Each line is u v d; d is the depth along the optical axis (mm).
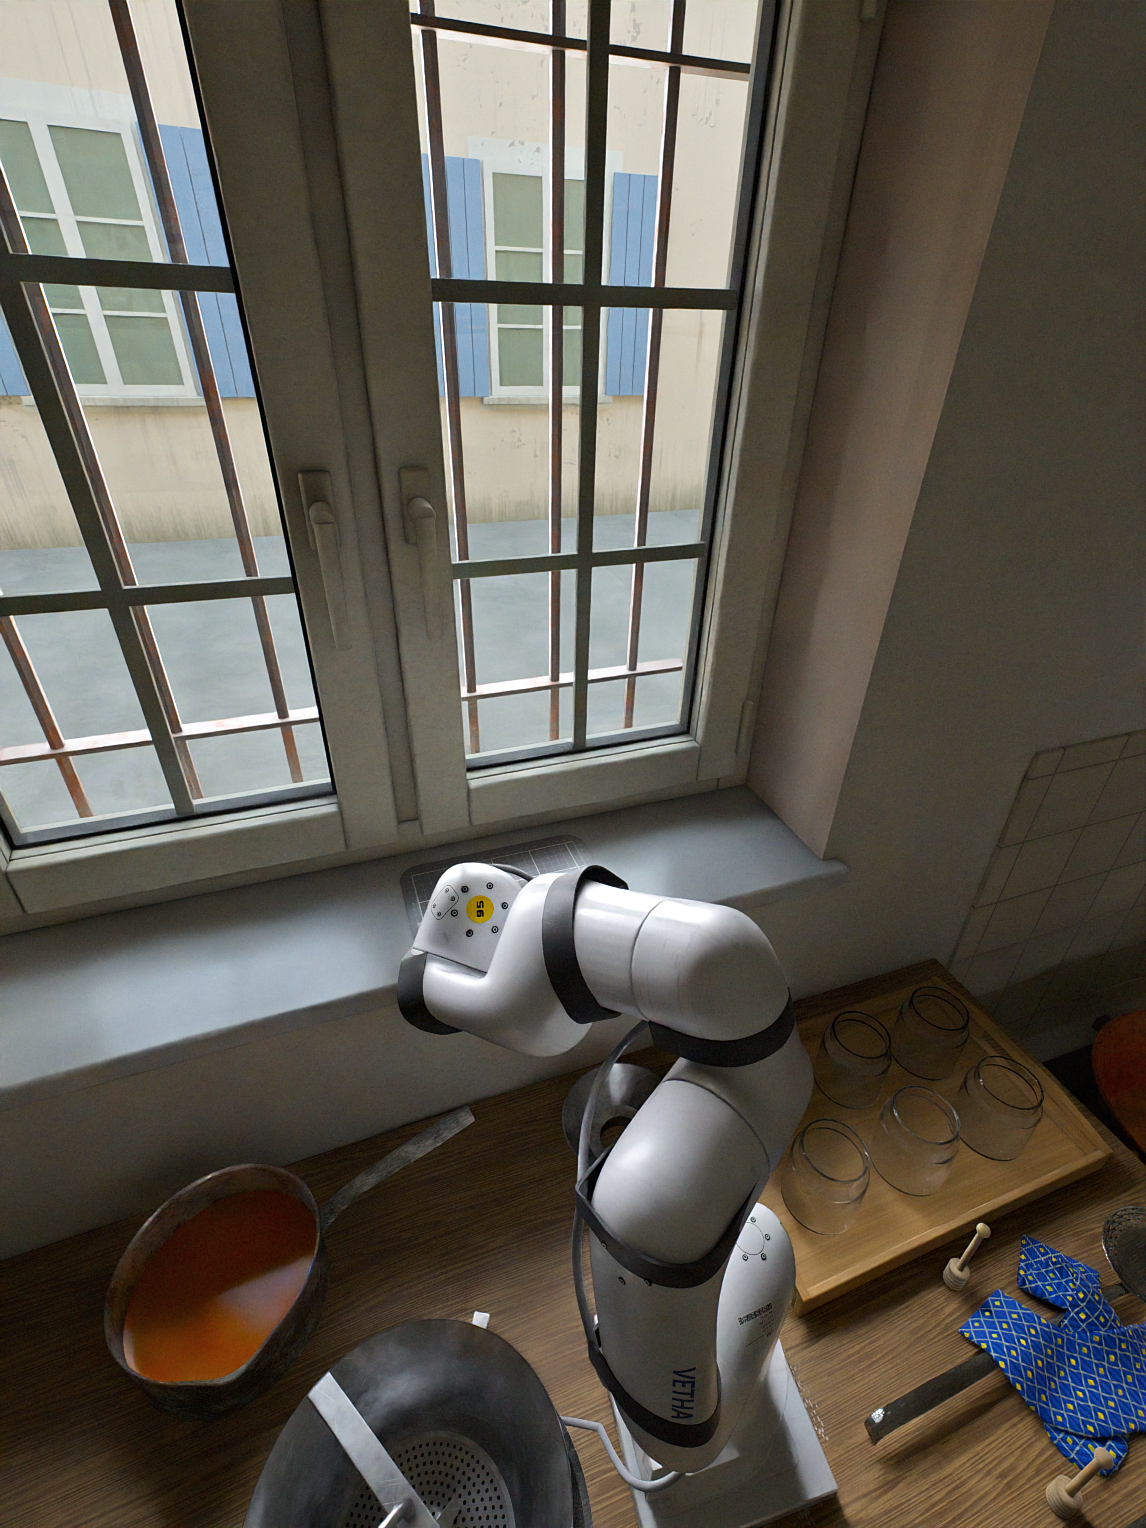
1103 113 595
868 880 1024
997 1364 729
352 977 779
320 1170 880
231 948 808
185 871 826
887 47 677
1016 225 615
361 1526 561
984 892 1133
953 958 1208
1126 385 740
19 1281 782
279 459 654
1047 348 686
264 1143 858
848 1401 717
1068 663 933
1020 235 621
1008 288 641
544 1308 770
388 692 826
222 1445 679
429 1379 594
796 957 1058
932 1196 870
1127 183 632
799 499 886
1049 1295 783
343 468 675
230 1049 767
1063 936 1304
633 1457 665
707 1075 441
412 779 895
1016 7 567
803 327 761
